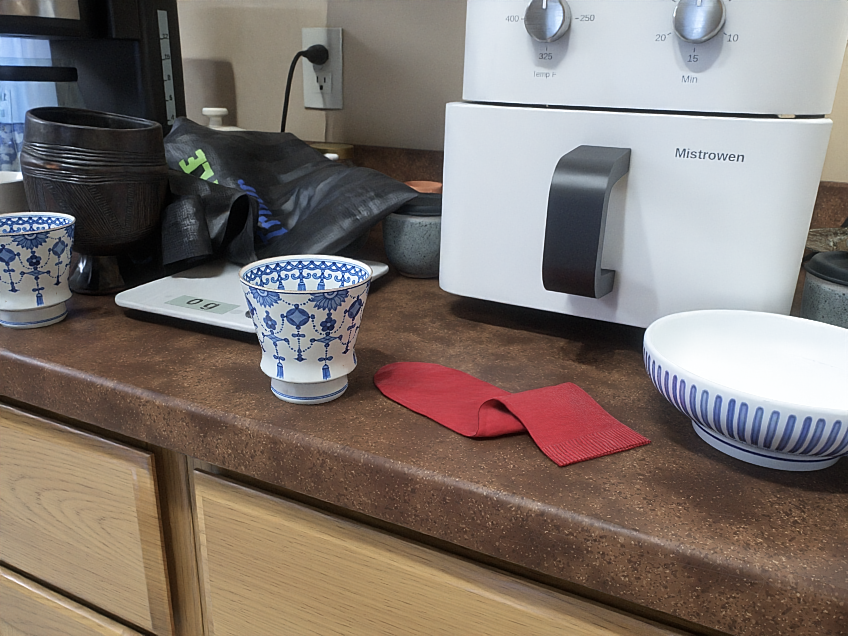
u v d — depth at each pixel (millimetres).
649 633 358
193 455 451
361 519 447
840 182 775
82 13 849
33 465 562
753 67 442
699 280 492
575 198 442
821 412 334
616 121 487
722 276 485
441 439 408
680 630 356
